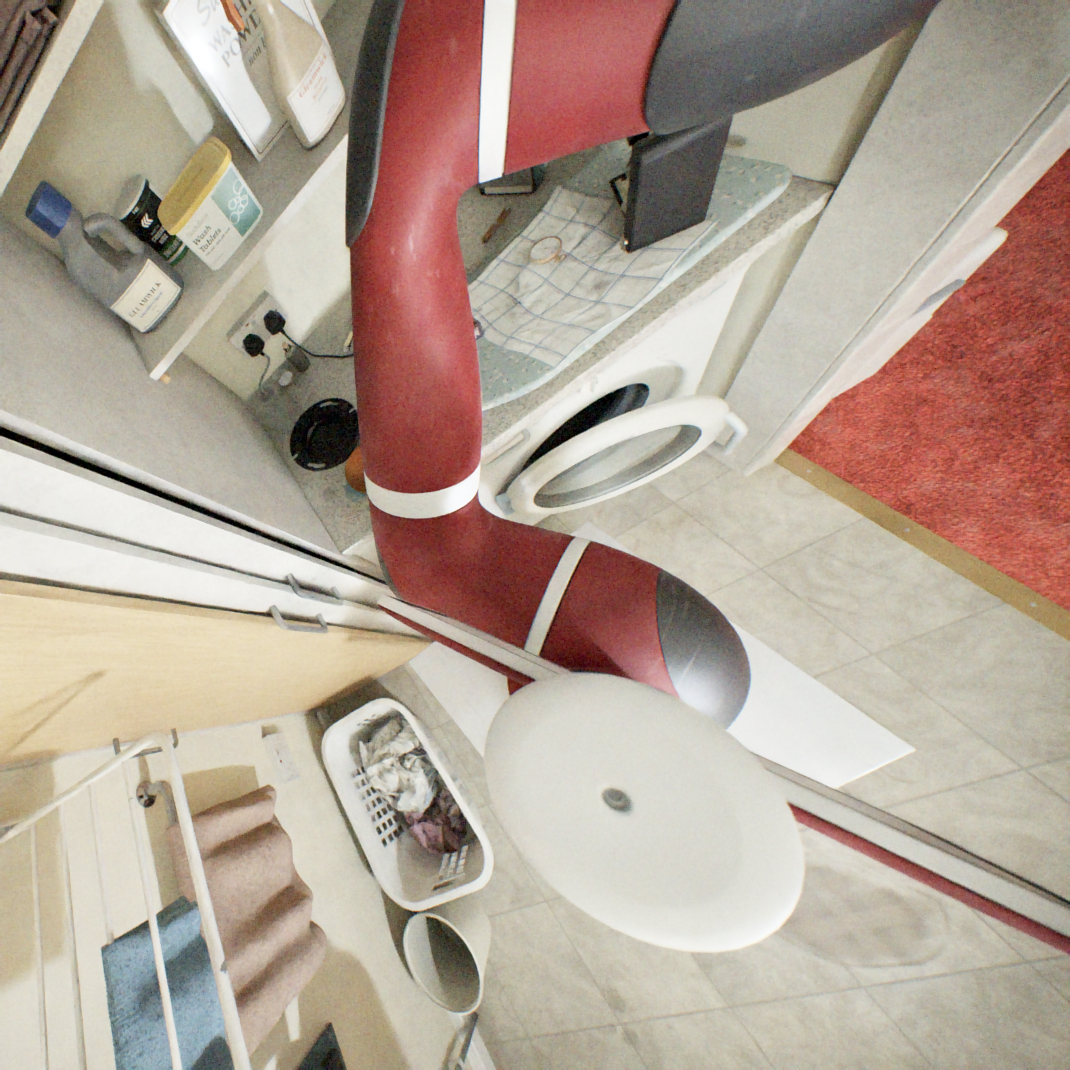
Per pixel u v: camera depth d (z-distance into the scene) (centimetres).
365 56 21.1
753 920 11.7
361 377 32.5
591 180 71.9
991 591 88.4
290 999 79.8
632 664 31.6
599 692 14.9
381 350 29.1
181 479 54.8
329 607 85.4
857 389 107.3
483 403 73.5
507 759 15.9
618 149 70.5
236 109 61.4
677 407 80.5
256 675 93.5
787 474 110.8
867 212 55.0
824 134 54.0
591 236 69.4
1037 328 93.4
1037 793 80.1
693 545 118.4
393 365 29.3
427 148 21.0
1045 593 84.9
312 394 106.1
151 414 61.6
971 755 85.2
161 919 54.0
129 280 66.9
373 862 124.9
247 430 99.1
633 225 59.9
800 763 47.0
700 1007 97.4
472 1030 115.2
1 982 60.5
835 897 90.3
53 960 65.9
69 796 60.8
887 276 58.1
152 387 69.5
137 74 64.6
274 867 95.6
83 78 62.8
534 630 35.2
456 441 32.9
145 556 48.4
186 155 74.2
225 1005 38.4
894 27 15.2
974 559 90.6
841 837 14.0
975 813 83.3
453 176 22.1
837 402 108.8
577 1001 109.4
